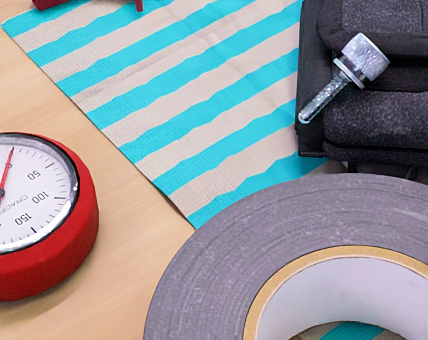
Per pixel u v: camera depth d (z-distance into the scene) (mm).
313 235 353
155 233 410
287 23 491
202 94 460
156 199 422
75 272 398
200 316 333
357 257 347
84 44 483
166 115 452
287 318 362
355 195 364
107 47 481
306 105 405
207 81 465
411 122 403
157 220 414
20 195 392
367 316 375
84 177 397
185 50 478
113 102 457
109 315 385
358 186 366
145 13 497
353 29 417
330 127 407
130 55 477
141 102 457
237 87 462
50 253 376
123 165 434
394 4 422
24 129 449
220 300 337
